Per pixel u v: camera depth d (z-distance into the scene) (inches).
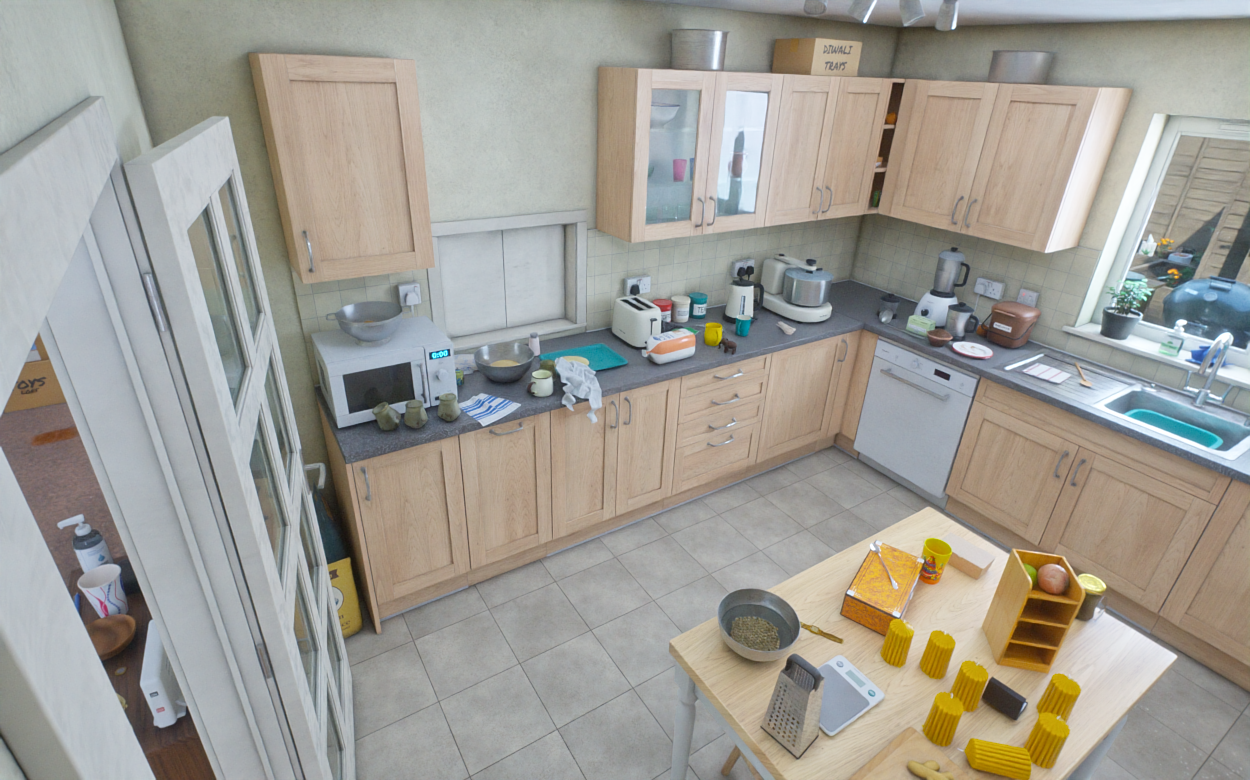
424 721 91.37
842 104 129.09
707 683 64.72
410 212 91.48
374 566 99.36
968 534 87.52
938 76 141.79
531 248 122.22
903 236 156.81
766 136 121.59
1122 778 87.68
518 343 114.32
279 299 98.13
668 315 135.72
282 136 79.40
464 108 101.92
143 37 78.29
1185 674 103.66
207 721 50.71
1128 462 106.15
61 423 159.28
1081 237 124.98
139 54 78.70
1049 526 119.35
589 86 111.82
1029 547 126.04
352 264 89.85
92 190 24.00
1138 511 106.70
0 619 8.54
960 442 131.87
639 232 114.32
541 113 109.04
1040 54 116.46
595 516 122.11
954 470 133.51
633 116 105.57
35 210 15.33
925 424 136.49
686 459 130.63
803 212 135.20
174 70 81.06
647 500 128.54
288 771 57.08
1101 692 65.51
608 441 116.21
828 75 125.12
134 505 41.65
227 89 84.70
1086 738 60.83
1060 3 91.19
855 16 69.19
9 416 161.33
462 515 104.77
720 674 65.74
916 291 156.97
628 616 110.22
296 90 78.59
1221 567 98.74
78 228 19.77
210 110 84.59
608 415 113.70
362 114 83.51
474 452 101.19
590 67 110.57
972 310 132.40
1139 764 89.58
